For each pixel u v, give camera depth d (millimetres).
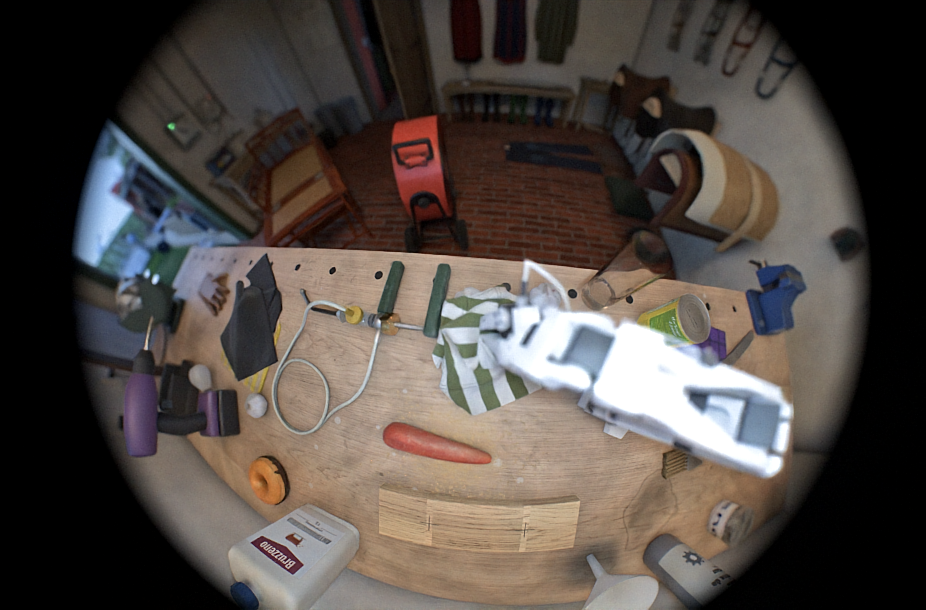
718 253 838
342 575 128
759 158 449
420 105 1966
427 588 137
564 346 146
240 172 1180
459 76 1905
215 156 932
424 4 1096
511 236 1444
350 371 304
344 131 2496
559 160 1795
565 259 1346
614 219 1474
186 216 1459
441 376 297
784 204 367
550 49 1397
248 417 260
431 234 1492
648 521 158
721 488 143
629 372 94
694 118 688
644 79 935
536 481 222
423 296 352
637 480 198
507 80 1892
